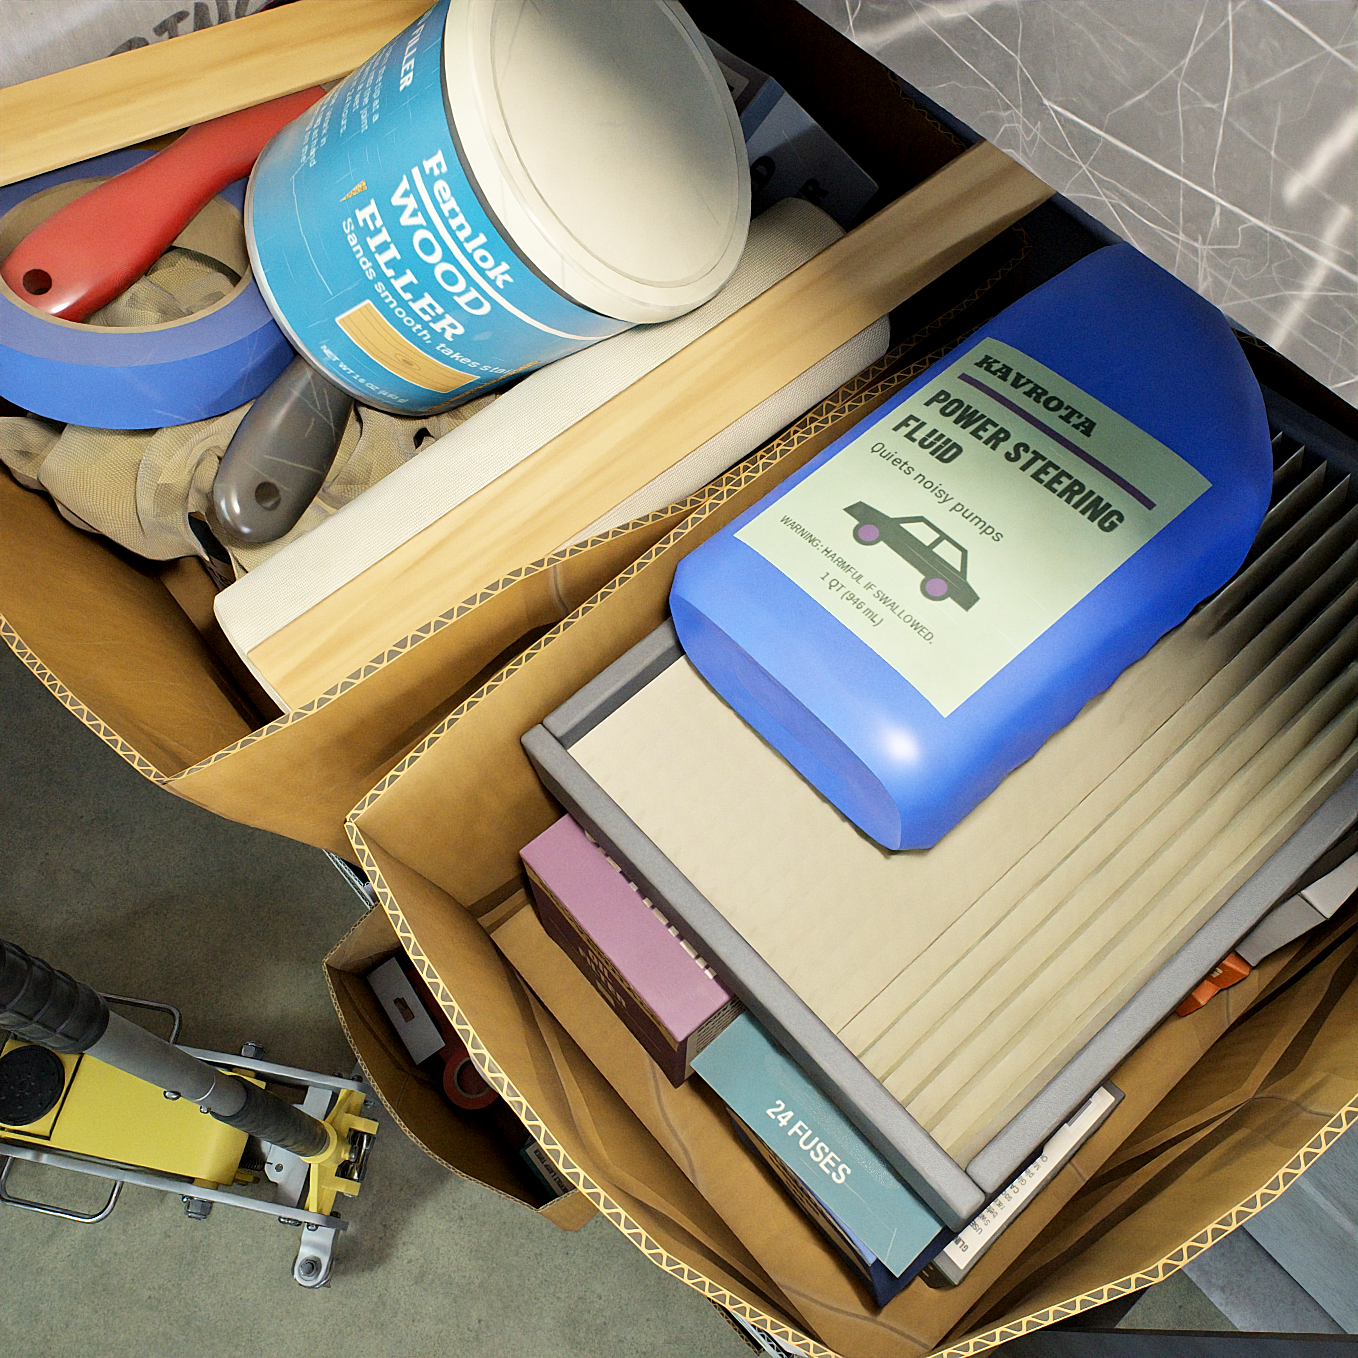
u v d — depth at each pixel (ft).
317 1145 4.678
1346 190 0.298
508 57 1.061
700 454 1.323
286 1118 4.259
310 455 1.318
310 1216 4.989
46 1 1.490
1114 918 1.203
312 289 1.254
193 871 6.146
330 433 1.341
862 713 1.067
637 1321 5.292
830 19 0.397
